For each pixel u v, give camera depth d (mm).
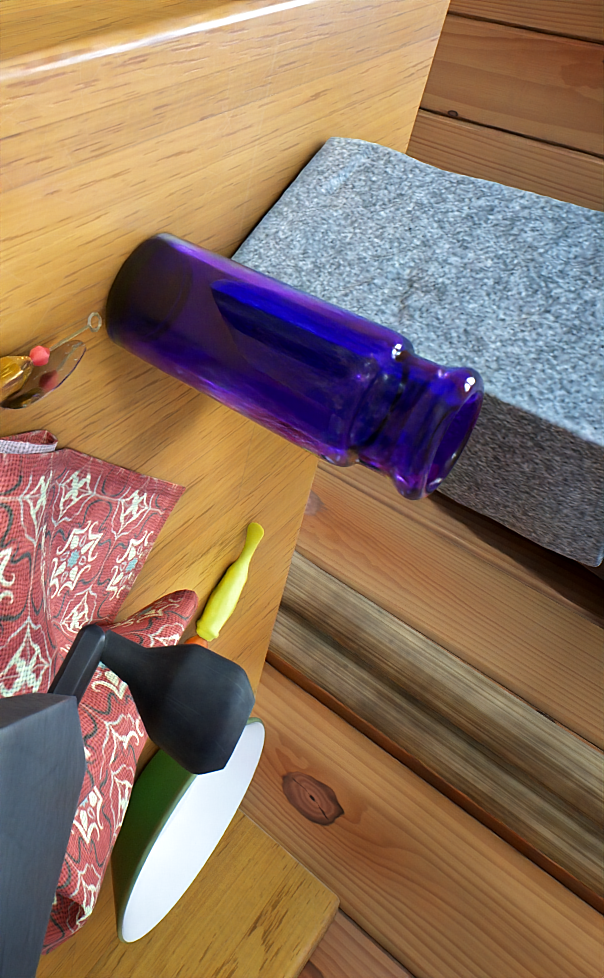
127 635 295
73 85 199
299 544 769
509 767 546
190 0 238
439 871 553
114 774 321
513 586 744
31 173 201
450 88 1049
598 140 963
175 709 175
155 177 237
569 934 531
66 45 197
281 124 275
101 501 284
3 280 209
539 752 518
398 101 331
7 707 104
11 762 93
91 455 271
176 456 315
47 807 103
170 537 339
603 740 634
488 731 534
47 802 103
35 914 98
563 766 512
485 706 537
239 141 261
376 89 313
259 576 434
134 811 401
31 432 240
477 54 1018
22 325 221
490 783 542
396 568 753
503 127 1023
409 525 796
